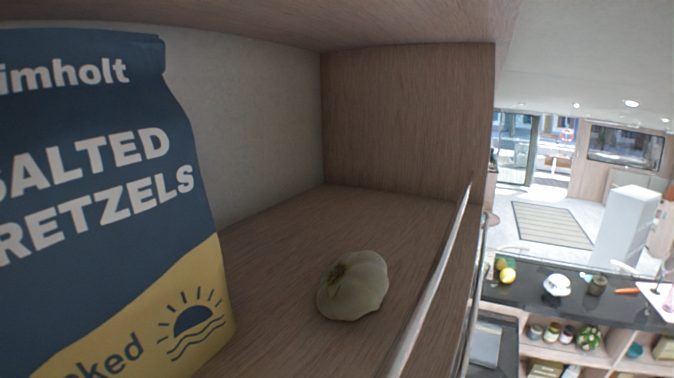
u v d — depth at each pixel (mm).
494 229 3989
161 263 98
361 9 205
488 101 303
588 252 3071
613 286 1023
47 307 57
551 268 1261
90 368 68
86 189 69
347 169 434
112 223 77
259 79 303
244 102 291
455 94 321
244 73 282
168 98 107
